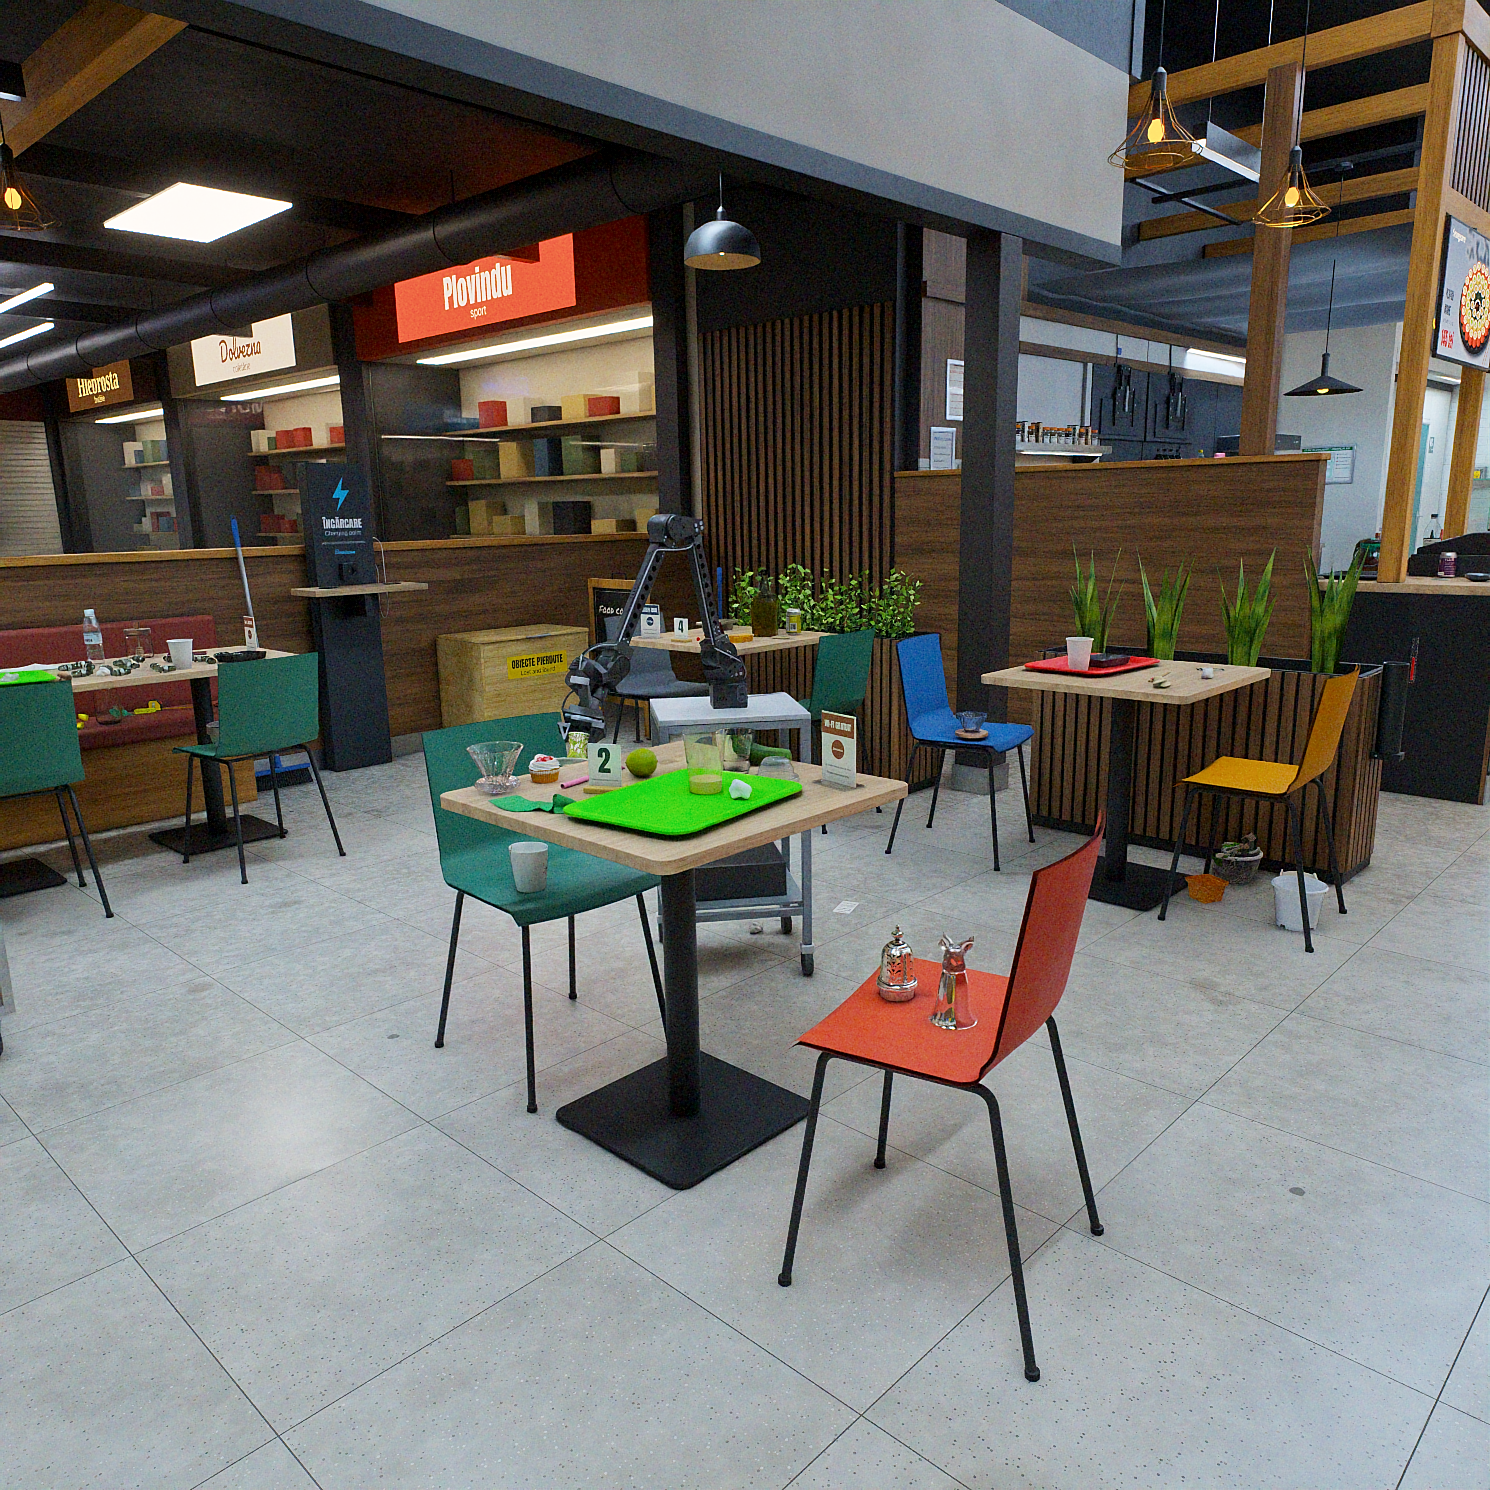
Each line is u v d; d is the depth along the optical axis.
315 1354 1.806
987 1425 1.641
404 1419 1.673
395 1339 1.834
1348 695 3.306
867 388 6.476
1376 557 5.400
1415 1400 1.676
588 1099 2.527
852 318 6.488
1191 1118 2.435
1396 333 9.509
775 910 3.155
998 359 4.741
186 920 3.744
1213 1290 1.910
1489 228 5.167
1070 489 5.745
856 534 6.702
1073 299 7.453
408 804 5.164
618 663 2.812
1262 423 5.064
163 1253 2.061
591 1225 2.111
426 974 3.266
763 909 3.160
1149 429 8.389
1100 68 5.030
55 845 4.632
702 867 3.160
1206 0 7.287
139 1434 1.659
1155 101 3.399
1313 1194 2.166
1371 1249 2.007
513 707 6.166
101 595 5.041
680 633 4.852
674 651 7.586
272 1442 1.639
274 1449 1.626
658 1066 2.669
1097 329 7.653
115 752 4.825
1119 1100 2.512
